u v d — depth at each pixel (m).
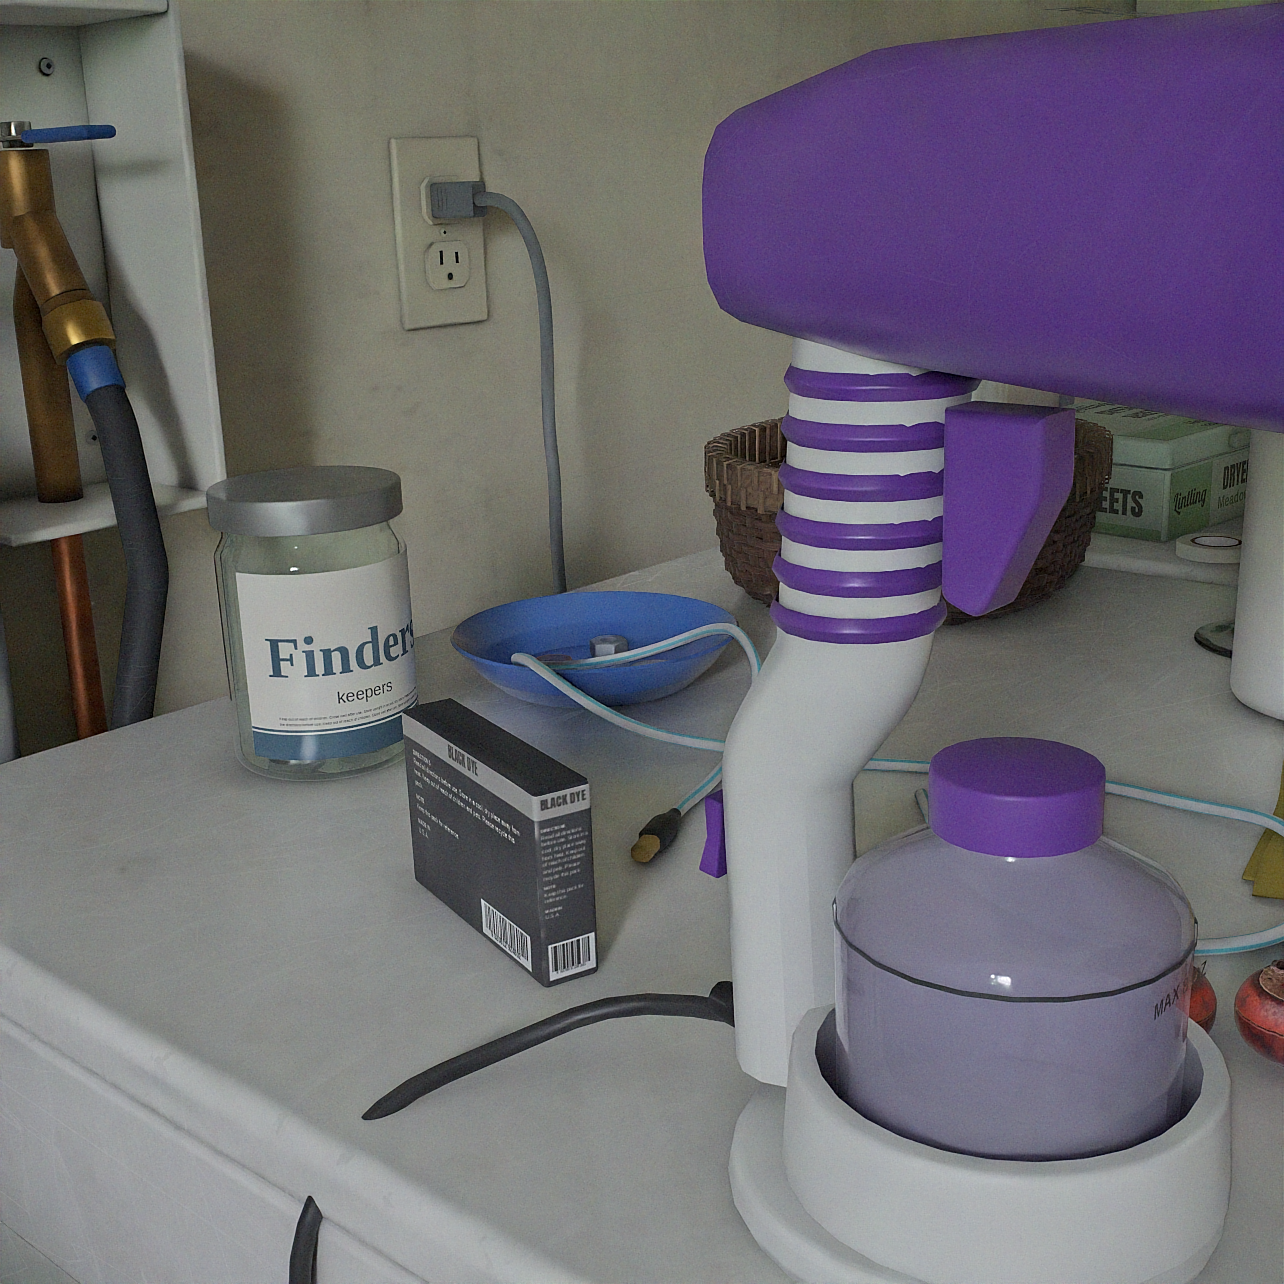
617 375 1.164
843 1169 0.363
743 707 0.403
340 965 0.529
